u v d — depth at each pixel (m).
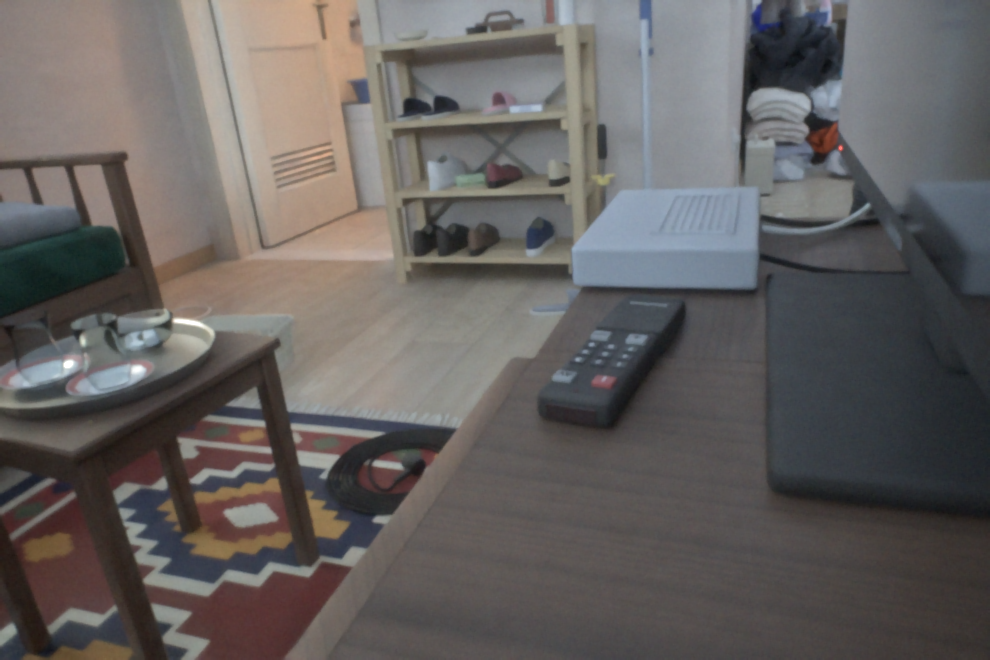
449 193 2.364
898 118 0.399
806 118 4.498
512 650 0.255
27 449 0.786
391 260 2.867
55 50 2.411
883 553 0.283
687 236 0.597
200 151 2.959
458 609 0.276
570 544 0.306
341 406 1.682
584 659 0.248
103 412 0.837
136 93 2.731
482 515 0.330
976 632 0.243
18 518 1.352
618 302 0.579
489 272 2.587
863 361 0.410
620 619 0.264
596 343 0.456
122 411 0.835
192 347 1.002
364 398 1.711
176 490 1.220
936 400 0.362
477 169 2.578
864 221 0.719
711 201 0.710
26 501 1.406
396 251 2.516
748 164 3.280
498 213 2.637
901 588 0.265
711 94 2.246
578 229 2.263
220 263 3.080
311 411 1.667
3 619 1.094
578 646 0.254
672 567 0.287
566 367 0.430
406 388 1.741
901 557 0.280
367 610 0.280
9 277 1.494
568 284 2.375
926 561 0.277
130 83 2.703
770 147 3.223
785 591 0.269
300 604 1.065
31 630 1.006
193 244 3.041
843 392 0.379
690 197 0.731
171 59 2.858
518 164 2.517
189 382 0.897
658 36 2.235
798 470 0.318
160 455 1.202
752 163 3.273
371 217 3.697
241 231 3.119
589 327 0.535
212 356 0.973
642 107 2.214
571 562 0.295
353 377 1.831
